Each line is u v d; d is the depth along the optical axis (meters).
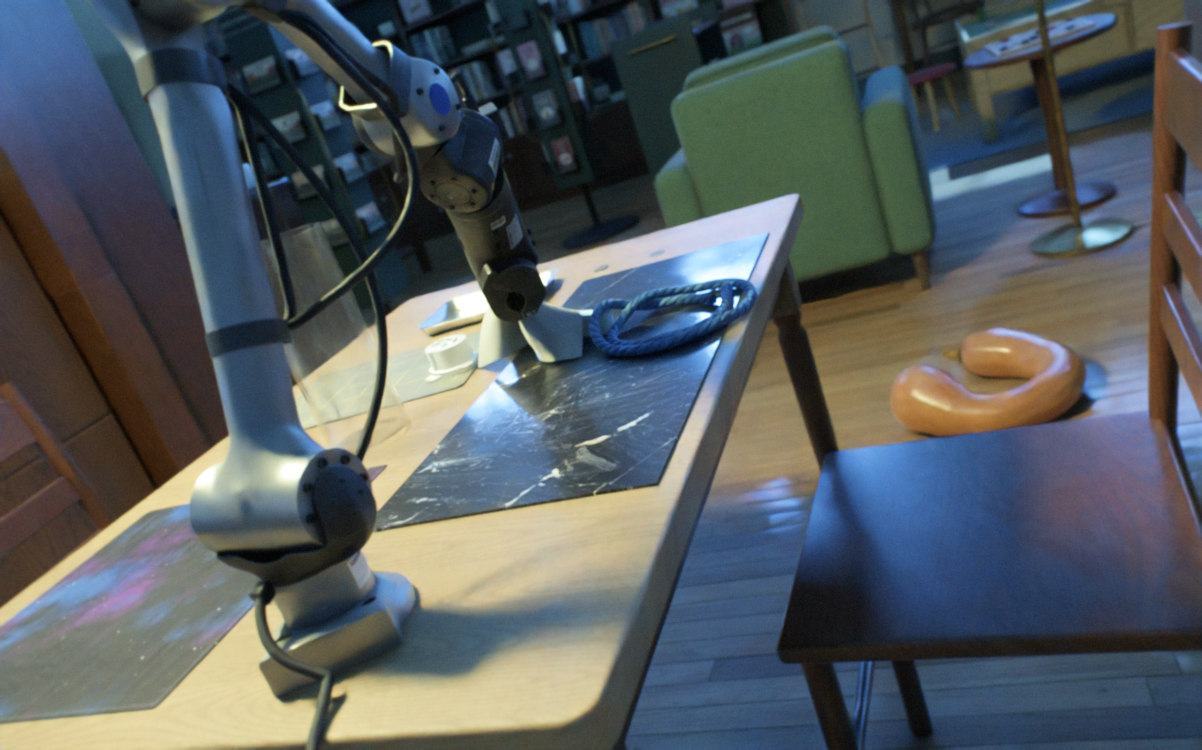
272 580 0.642
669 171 3.062
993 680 1.463
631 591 0.601
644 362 0.976
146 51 0.617
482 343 1.153
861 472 1.221
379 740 0.558
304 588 0.640
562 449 0.840
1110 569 0.911
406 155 0.697
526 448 0.871
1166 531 0.933
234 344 0.624
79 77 2.468
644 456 0.769
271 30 3.801
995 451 1.162
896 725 1.446
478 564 0.704
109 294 2.349
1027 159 3.982
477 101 7.163
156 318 2.530
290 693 0.631
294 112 3.908
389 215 7.734
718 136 2.951
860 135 2.851
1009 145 4.260
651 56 4.794
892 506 1.127
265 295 0.638
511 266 0.967
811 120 2.862
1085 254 2.855
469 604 0.656
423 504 0.834
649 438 0.798
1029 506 1.041
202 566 0.884
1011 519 1.031
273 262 4.328
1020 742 1.345
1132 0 4.062
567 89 5.324
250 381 0.627
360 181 4.143
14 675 0.806
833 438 1.530
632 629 0.573
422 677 0.595
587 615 0.594
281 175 8.211
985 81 4.325
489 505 0.784
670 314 1.097
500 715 0.534
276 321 0.644
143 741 0.640
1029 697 1.411
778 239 1.246
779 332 1.482
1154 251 1.041
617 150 7.003
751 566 1.950
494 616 0.630
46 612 0.912
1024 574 0.944
